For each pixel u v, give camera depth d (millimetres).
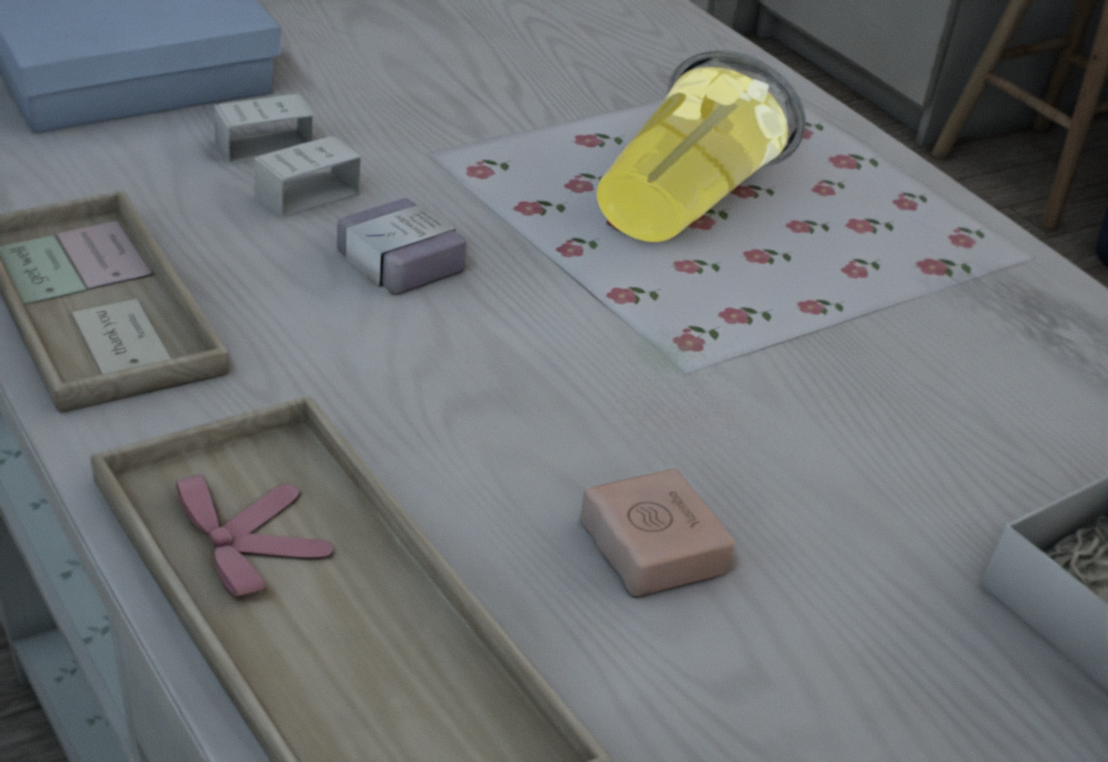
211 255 1019
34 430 871
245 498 835
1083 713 763
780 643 789
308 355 944
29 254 995
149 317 954
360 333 965
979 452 920
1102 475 912
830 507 873
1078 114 2531
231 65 1163
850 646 790
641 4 1376
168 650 753
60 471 846
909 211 1131
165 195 1072
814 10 2940
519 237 1062
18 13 1147
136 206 1058
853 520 865
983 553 852
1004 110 2888
